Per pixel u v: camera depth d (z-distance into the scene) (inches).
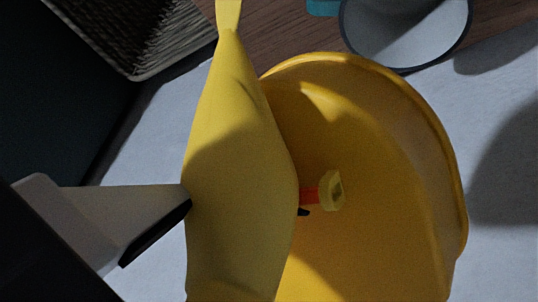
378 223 5.56
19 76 29.93
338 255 5.95
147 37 36.23
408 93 6.54
